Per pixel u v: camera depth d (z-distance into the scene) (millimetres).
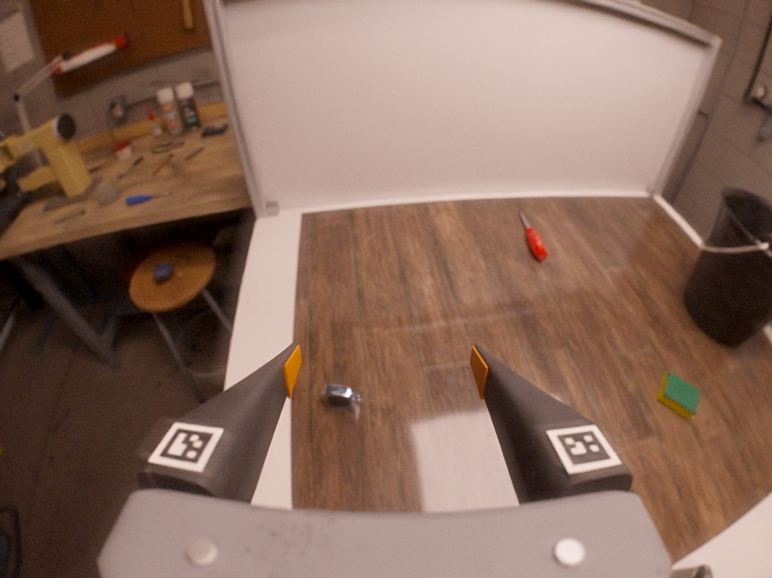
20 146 766
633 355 589
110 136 1286
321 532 55
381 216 873
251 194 822
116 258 1844
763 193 1039
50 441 1187
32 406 1295
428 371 583
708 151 1319
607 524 53
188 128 1268
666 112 788
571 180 953
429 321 654
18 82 927
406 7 579
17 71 889
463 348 613
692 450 448
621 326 637
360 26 599
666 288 707
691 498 393
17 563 716
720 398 506
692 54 644
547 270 745
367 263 759
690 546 341
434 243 803
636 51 656
